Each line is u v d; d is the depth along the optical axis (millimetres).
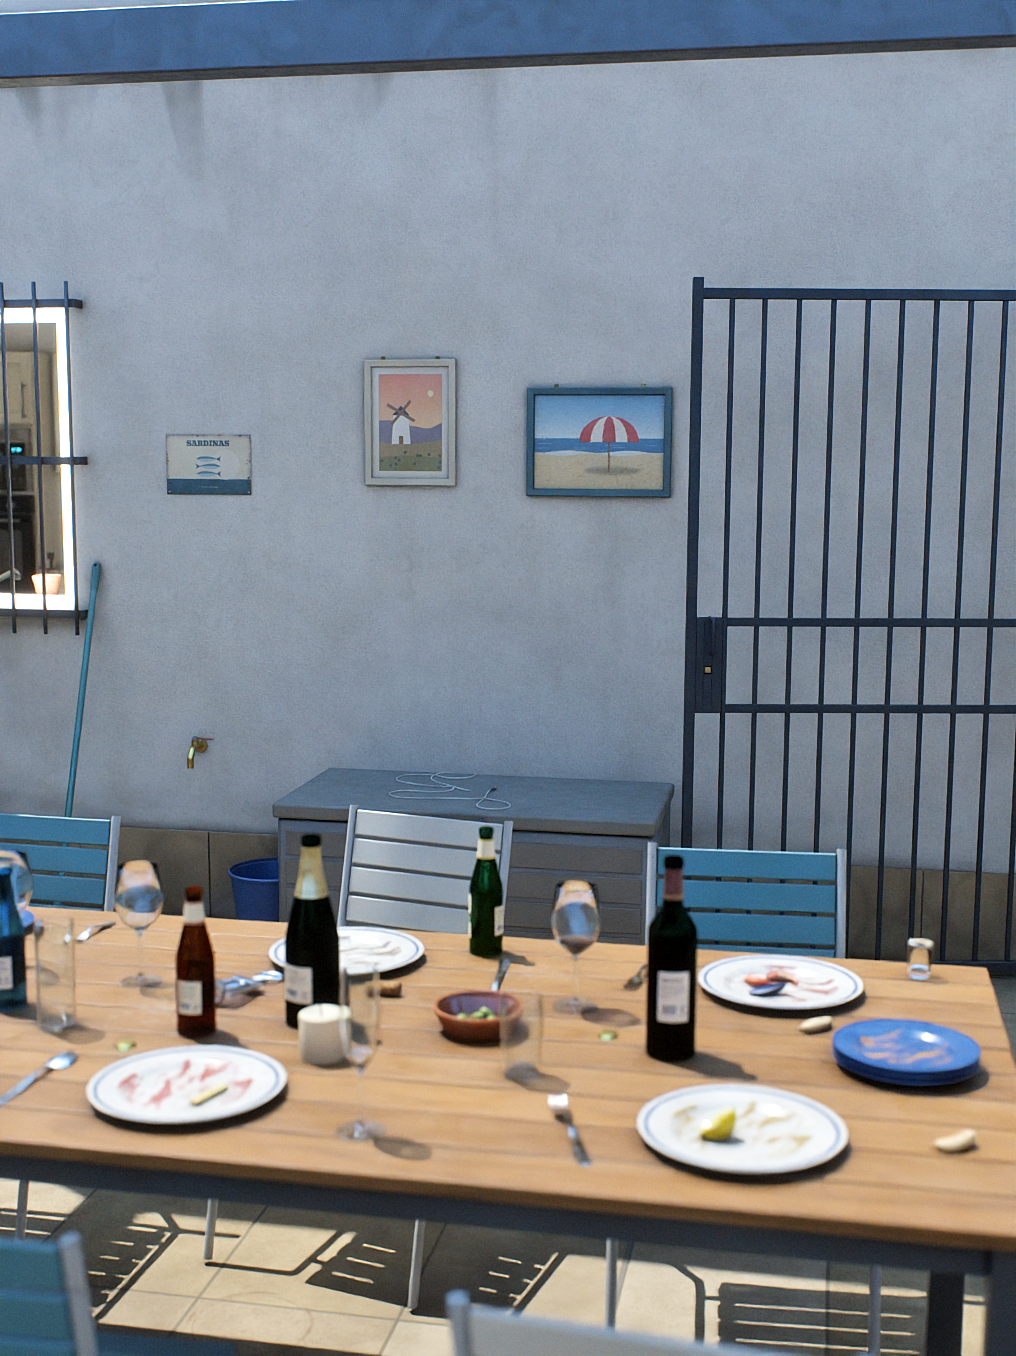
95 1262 3277
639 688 5244
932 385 4705
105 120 5330
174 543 5486
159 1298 3140
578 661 5271
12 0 5345
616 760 5292
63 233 5411
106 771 5650
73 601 5603
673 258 5038
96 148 5349
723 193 4982
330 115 5184
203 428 5410
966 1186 1970
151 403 5433
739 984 2695
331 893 4874
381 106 5148
